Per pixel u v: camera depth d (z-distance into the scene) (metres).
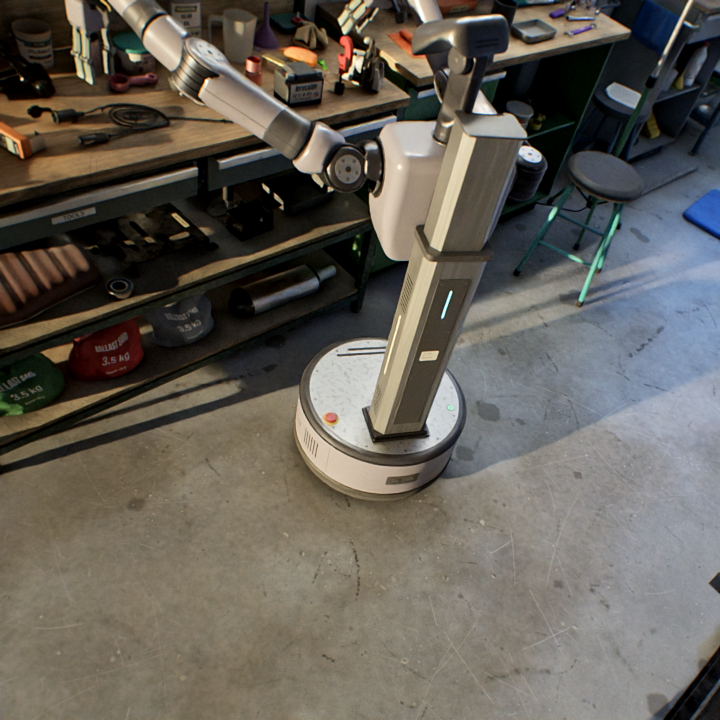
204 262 2.000
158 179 1.576
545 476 2.361
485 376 2.599
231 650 1.775
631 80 3.480
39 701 1.609
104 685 1.660
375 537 2.071
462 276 1.532
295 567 1.955
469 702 1.826
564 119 3.004
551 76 3.002
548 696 1.883
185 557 1.903
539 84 3.061
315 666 1.796
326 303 2.483
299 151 1.416
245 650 1.783
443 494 2.222
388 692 1.796
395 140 1.437
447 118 1.432
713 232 3.601
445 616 1.962
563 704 1.878
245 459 2.141
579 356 2.789
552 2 2.674
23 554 1.811
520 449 2.412
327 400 2.018
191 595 1.841
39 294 1.731
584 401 2.633
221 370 2.340
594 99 3.299
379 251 2.595
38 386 1.912
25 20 1.642
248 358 2.399
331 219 2.258
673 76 3.759
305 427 2.020
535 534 2.204
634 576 2.187
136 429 2.122
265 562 1.945
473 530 2.162
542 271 3.094
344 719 1.731
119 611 1.774
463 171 1.326
